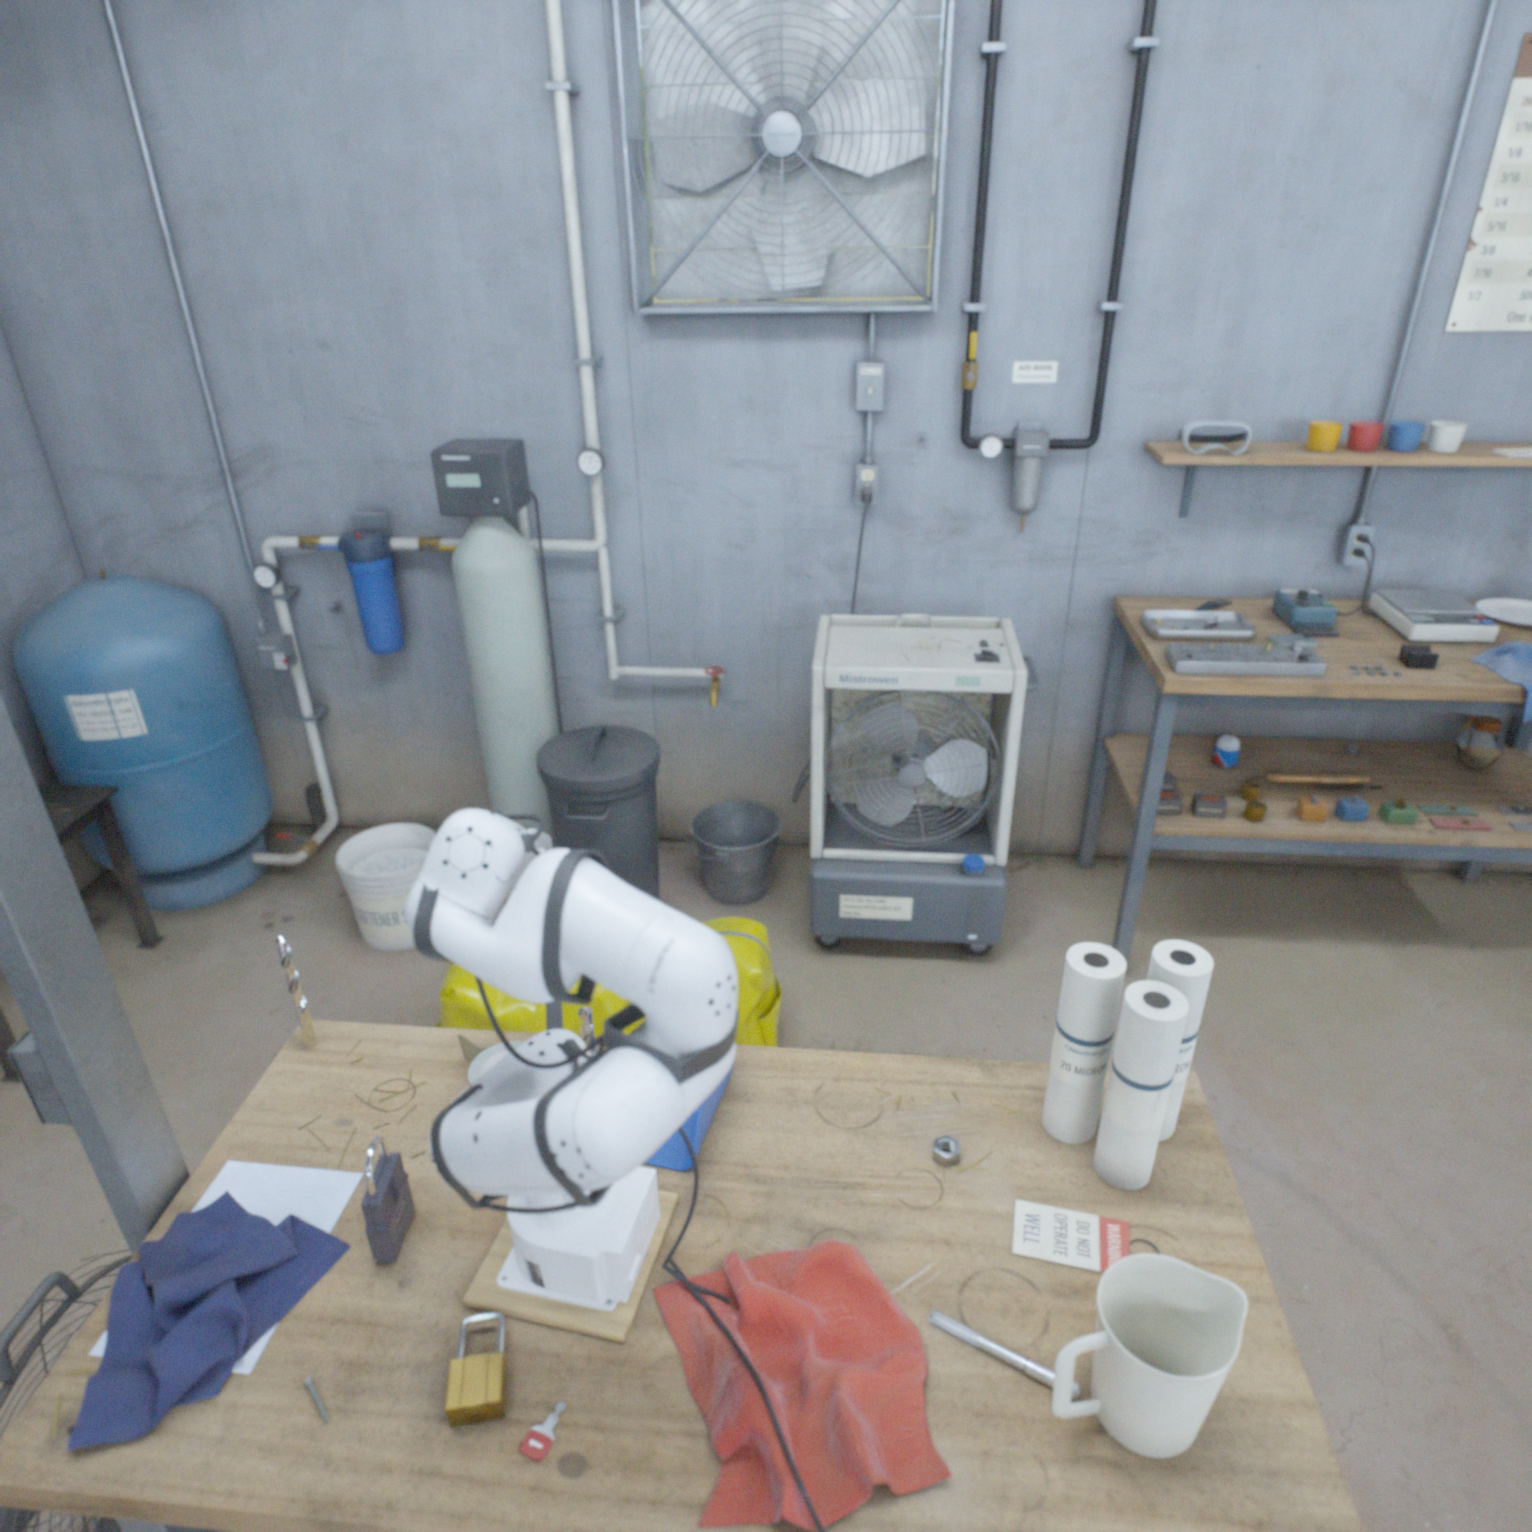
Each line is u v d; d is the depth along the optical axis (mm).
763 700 3179
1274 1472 904
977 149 2451
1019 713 2544
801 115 2382
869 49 2473
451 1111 892
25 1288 2035
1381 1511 1650
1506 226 2414
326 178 2619
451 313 2741
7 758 936
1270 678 2380
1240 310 2555
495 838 869
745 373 2738
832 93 2522
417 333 2774
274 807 3551
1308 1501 884
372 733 3374
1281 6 2271
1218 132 2389
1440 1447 1733
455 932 845
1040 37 2339
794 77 2455
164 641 2799
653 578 3030
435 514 3005
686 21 2345
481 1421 948
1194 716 3065
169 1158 1177
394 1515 885
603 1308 1037
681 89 2549
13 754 942
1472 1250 2059
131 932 3058
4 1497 921
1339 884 3177
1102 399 2624
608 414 2823
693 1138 1237
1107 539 2848
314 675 3294
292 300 2766
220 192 2659
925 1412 952
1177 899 3122
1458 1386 1822
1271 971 2821
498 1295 1055
